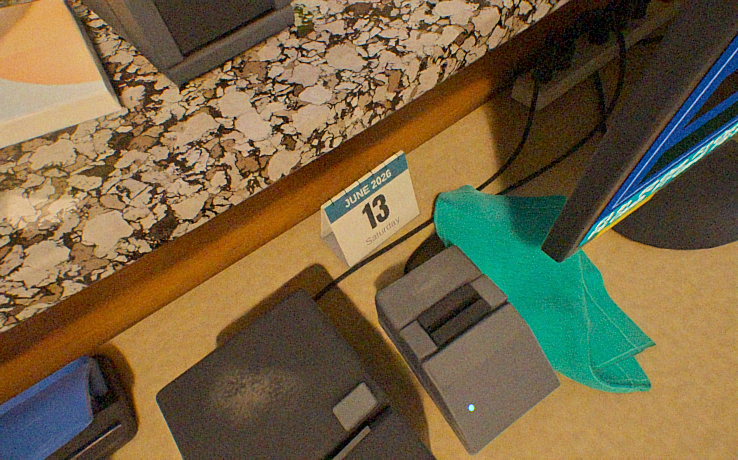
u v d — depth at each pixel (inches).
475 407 15.20
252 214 20.09
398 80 10.12
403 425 12.53
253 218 20.32
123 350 19.55
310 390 12.99
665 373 17.39
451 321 15.61
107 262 8.47
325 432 12.34
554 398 17.07
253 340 14.00
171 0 8.86
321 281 20.61
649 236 20.27
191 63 9.81
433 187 23.34
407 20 10.94
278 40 10.89
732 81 10.91
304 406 12.76
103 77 9.85
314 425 12.47
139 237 8.51
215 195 8.93
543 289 18.31
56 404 16.04
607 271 19.85
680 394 16.98
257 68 10.33
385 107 10.46
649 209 20.85
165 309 20.47
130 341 19.75
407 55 10.19
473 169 23.82
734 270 19.53
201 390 13.29
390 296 16.41
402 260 20.91
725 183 21.26
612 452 16.07
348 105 9.60
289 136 9.11
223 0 9.52
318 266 21.09
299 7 11.61
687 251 20.15
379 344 18.67
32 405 16.47
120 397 17.87
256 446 12.32
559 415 16.75
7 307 7.92
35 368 18.59
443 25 10.70
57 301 8.43
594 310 18.48
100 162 8.90
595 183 12.28
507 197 21.97
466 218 20.03
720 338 18.02
